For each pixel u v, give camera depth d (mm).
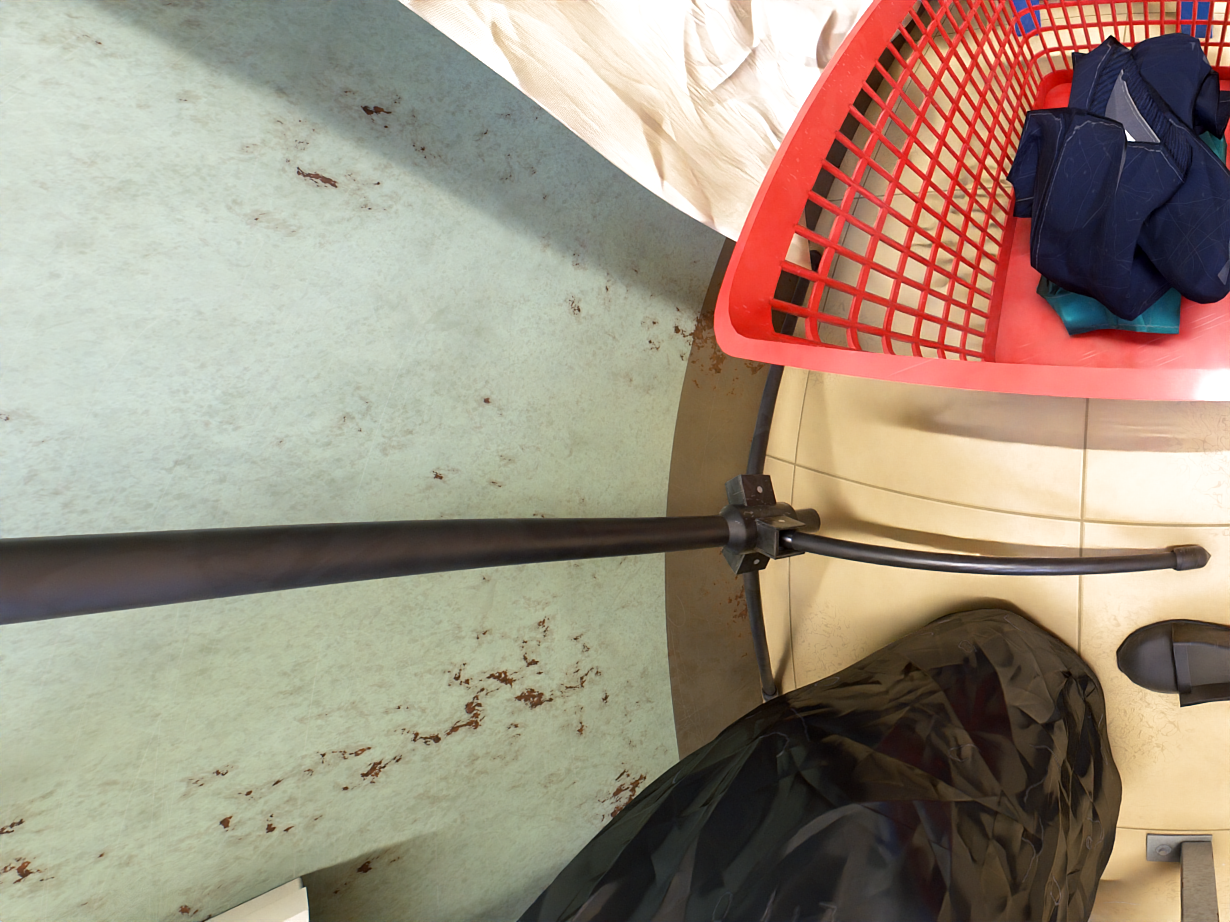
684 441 275
